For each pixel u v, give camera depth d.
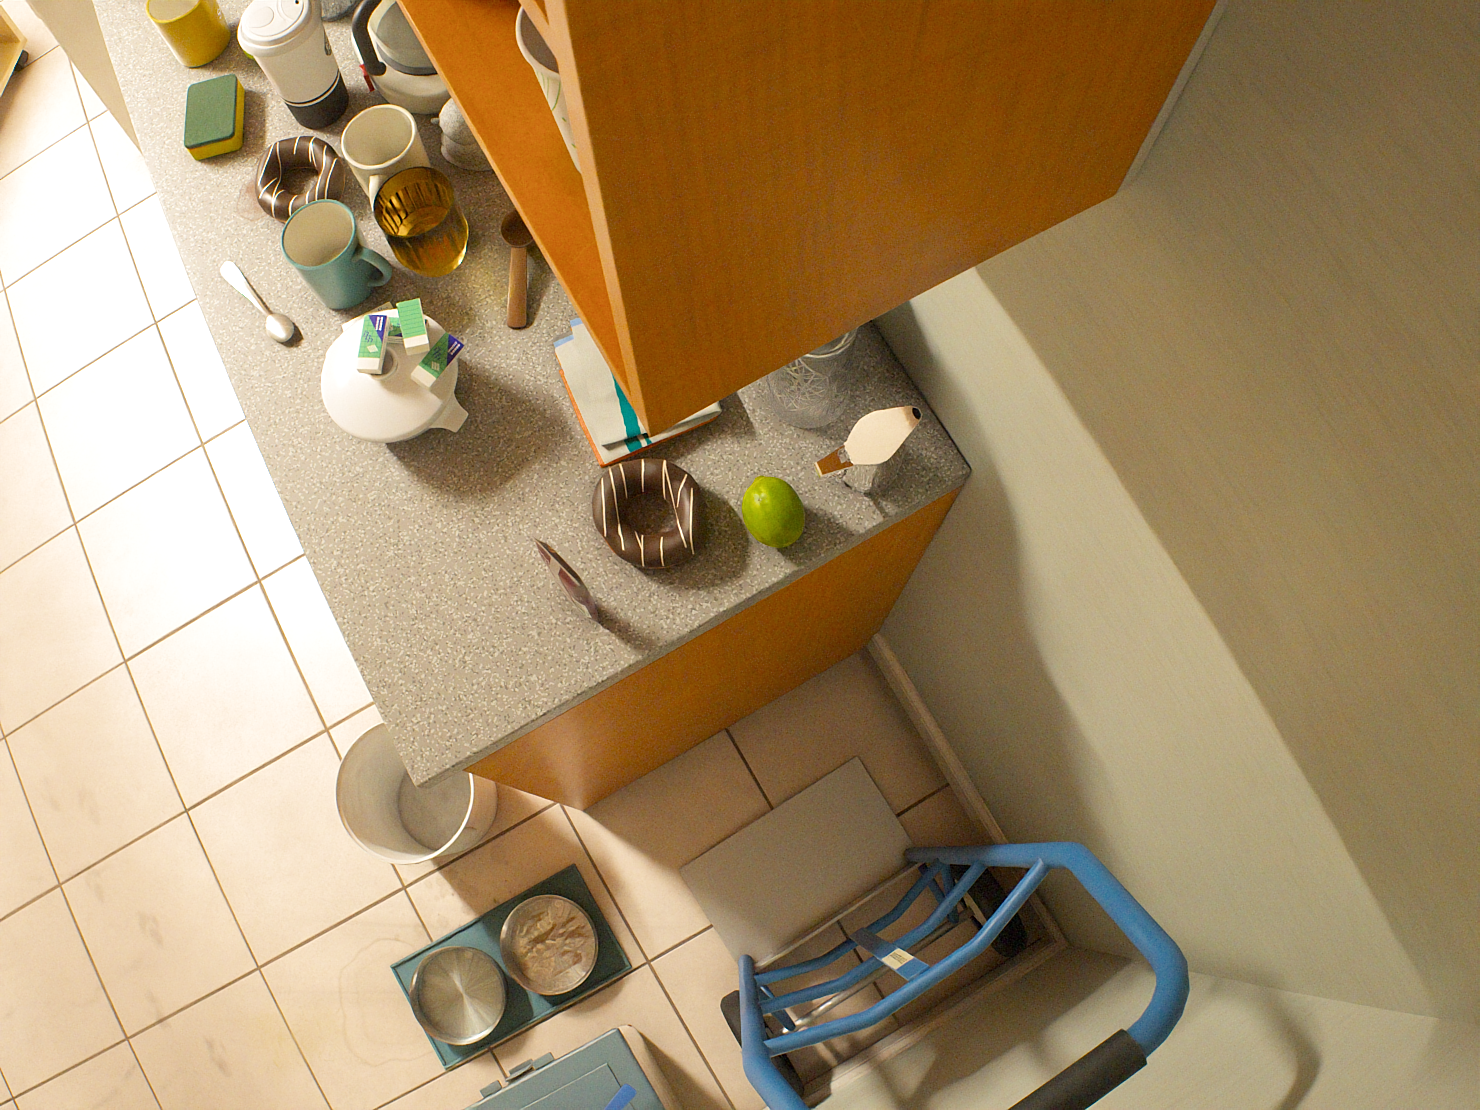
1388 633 0.625
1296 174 0.511
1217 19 0.494
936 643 1.621
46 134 2.289
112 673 1.984
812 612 1.376
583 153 0.367
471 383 1.155
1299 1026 0.923
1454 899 0.674
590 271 0.605
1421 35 0.393
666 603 1.101
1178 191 0.607
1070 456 0.919
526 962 1.867
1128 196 0.655
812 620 1.430
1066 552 1.027
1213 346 0.656
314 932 1.878
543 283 1.184
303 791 1.939
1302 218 0.524
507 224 1.182
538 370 1.159
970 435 1.100
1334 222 0.504
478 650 1.087
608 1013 1.856
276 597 2.025
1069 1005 1.452
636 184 0.383
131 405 2.118
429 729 1.068
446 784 1.943
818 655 1.768
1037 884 1.042
